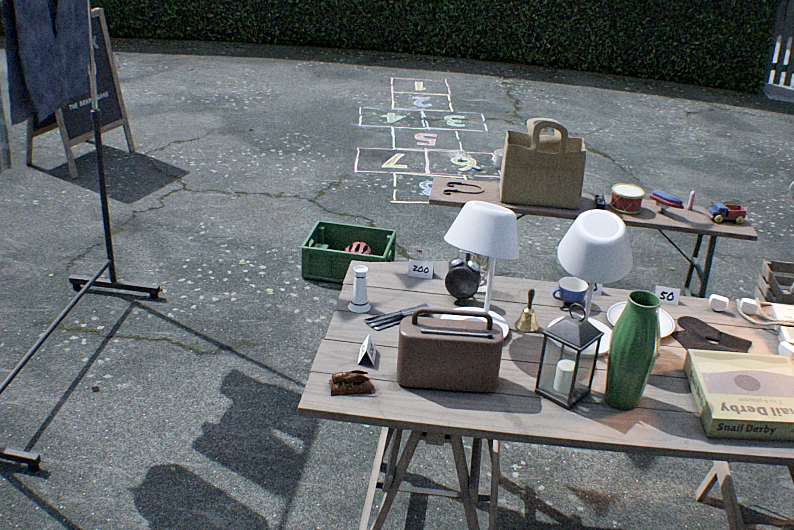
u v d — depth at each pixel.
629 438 1.923
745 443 1.914
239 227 4.461
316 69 7.241
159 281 3.922
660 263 4.350
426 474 2.872
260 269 4.073
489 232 2.086
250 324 3.643
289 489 2.769
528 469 2.915
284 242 4.334
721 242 4.624
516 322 2.331
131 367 3.312
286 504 2.706
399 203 4.829
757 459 1.881
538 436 1.923
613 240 2.057
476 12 7.553
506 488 2.826
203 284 3.920
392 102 6.491
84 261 4.054
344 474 2.851
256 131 5.781
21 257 4.057
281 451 2.935
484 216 2.091
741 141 6.262
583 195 3.870
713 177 5.519
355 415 1.961
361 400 2.008
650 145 5.994
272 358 3.430
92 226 4.395
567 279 2.468
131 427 2.989
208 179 5.010
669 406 2.037
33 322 3.549
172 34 8.049
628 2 7.326
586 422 1.971
